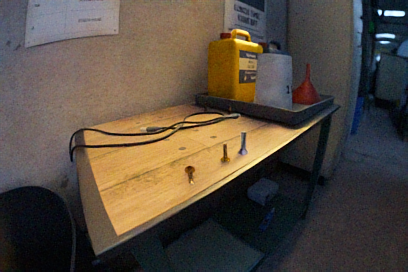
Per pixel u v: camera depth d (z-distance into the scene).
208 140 0.326
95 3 0.311
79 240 0.204
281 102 0.467
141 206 0.159
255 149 0.293
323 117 0.517
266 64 0.434
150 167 0.231
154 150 0.281
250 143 0.316
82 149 0.273
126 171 0.217
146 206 0.160
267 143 0.317
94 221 0.129
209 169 0.233
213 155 0.271
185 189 0.192
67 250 0.351
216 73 0.577
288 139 0.340
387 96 4.904
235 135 0.352
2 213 0.178
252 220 0.873
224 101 0.543
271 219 0.876
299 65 1.171
